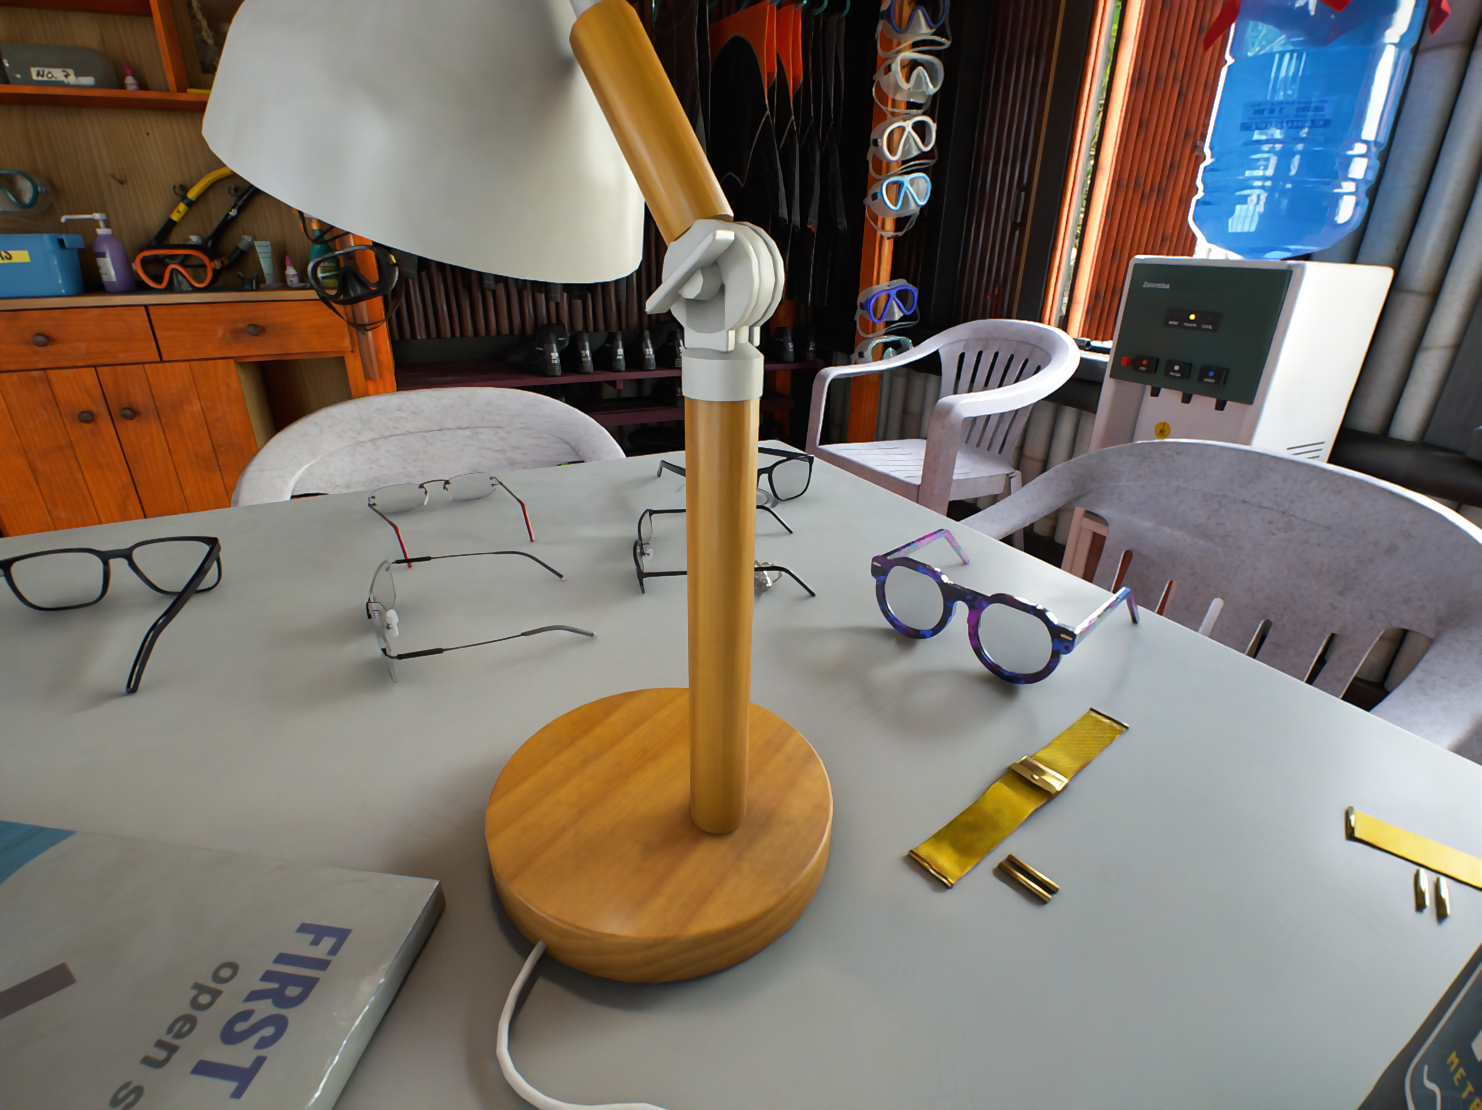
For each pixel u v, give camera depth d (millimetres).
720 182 2265
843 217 2161
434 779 335
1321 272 1061
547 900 245
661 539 621
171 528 626
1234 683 423
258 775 334
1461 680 513
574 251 218
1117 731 376
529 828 276
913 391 2540
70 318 1652
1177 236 2078
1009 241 2146
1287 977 245
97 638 446
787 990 241
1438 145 1160
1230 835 309
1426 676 528
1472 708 493
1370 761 355
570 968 247
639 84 185
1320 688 666
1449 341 1179
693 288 187
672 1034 226
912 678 424
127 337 1718
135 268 1694
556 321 2572
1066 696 408
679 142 187
